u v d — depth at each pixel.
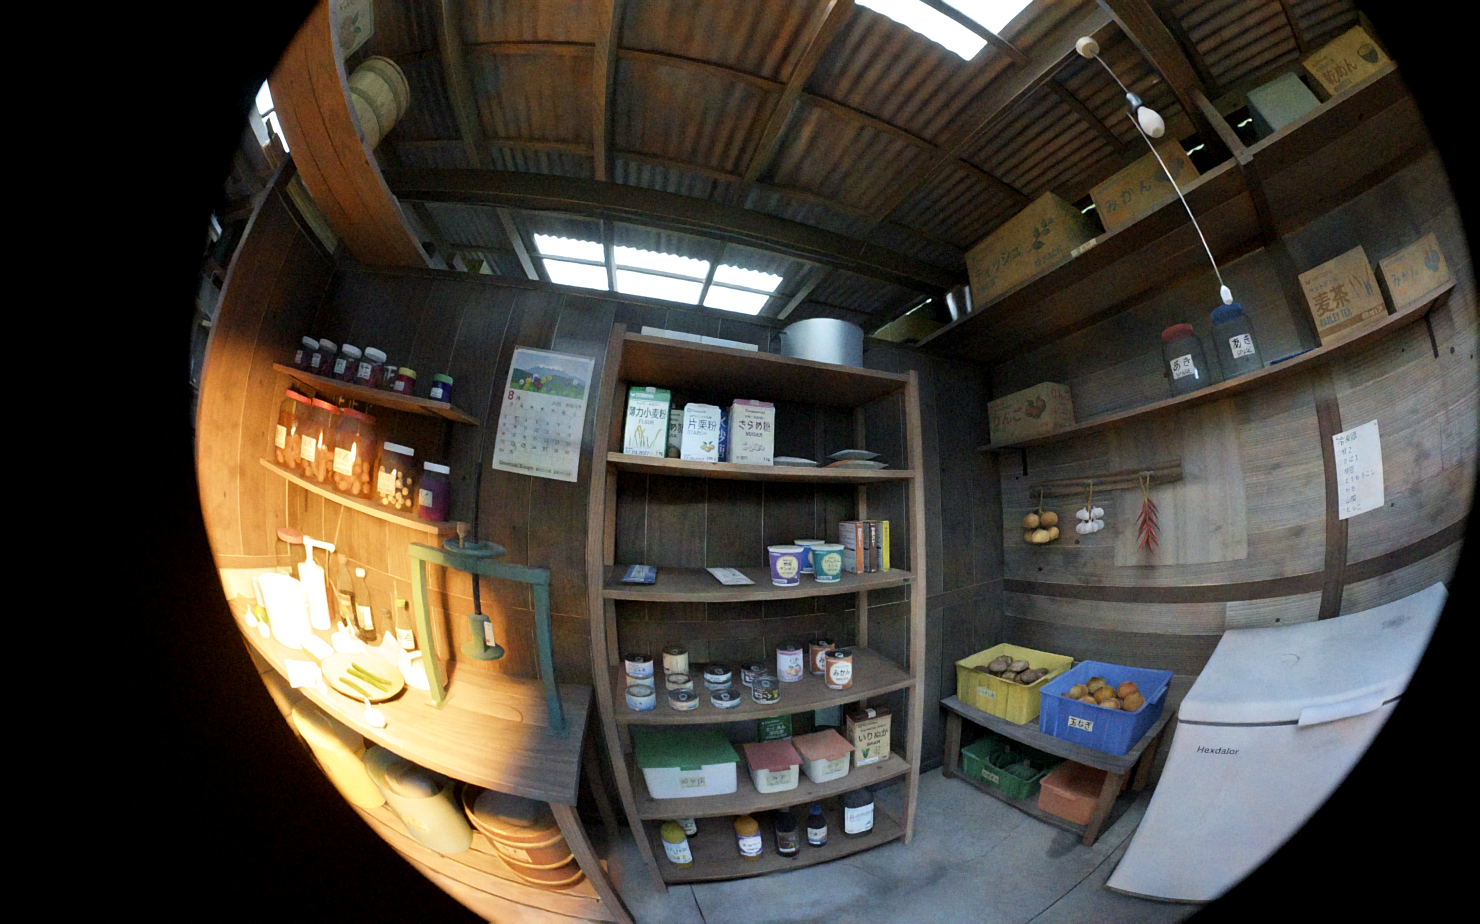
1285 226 0.655
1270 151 0.457
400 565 0.644
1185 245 0.919
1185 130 0.876
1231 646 0.538
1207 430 0.955
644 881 0.374
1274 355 0.740
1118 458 1.272
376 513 0.523
